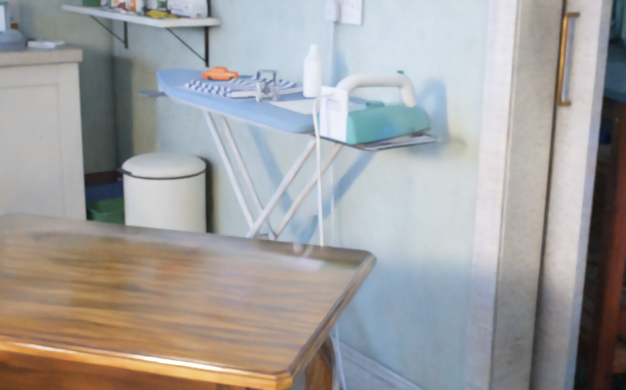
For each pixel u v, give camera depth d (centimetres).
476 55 215.1
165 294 138.8
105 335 124.1
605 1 204.3
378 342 261.8
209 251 158.3
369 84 202.1
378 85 203.9
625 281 262.8
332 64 261.2
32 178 318.6
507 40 204.9
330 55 257.4
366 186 256.3
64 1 369.0
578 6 208.8
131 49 369.3
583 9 207.8
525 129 211.8
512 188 213.9
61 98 317.0
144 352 119.2
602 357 243.0
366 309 264.3
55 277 145.1
